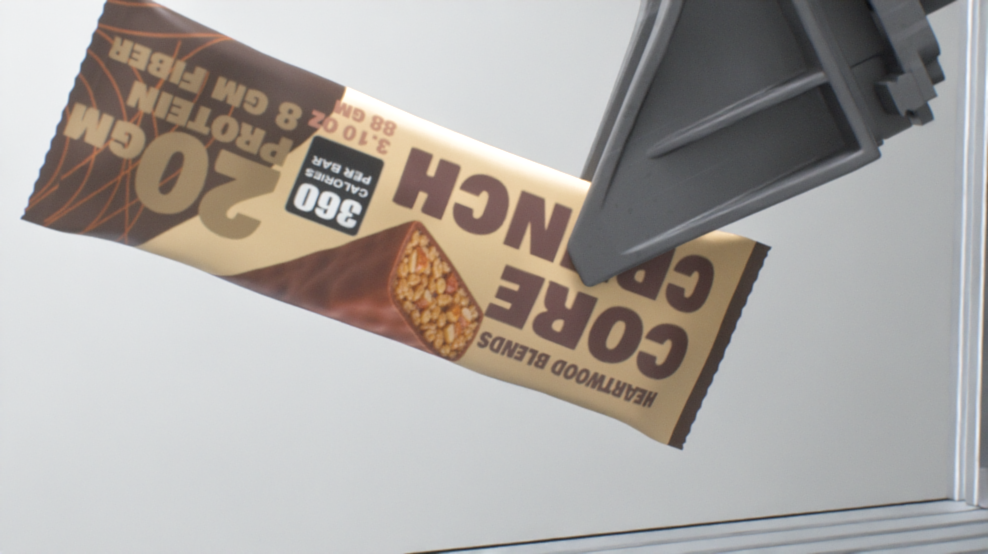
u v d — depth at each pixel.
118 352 1.005
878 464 1.246
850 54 0.468
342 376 1.065
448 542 1.103
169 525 1.024
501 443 1.115
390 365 1.079
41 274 0.983
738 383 1.190
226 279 0.466
